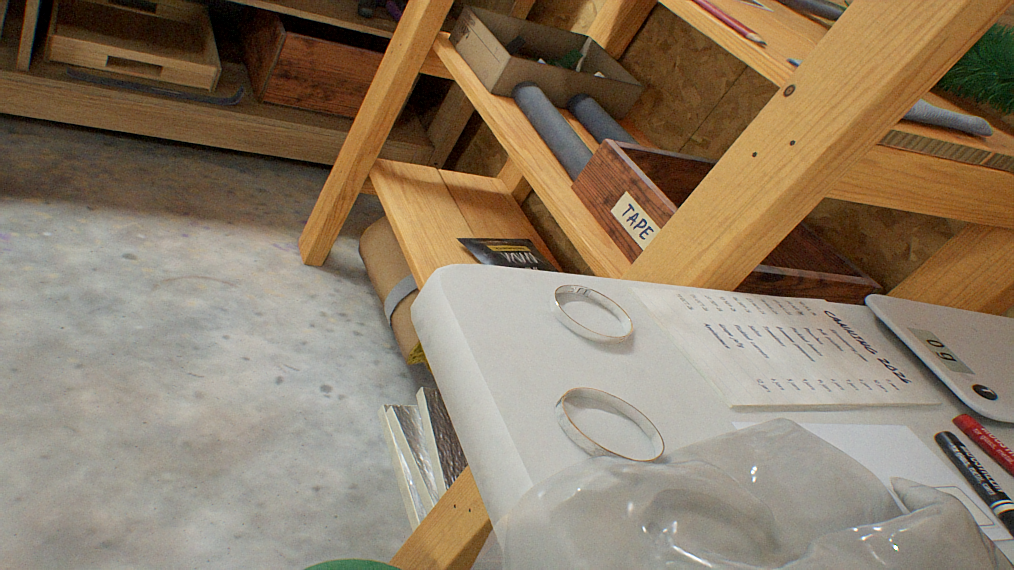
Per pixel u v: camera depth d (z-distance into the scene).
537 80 1.291
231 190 1.902
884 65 0.608
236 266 1.663
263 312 1.568
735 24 0.817
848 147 0.641
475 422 0.485
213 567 1.098
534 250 1.486
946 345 0.719
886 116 0.626
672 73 1.432
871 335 0.727
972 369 0.694
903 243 1.010
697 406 0.546
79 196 1.693
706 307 0.663
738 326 0.653
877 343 0.717
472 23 1.380
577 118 1.308
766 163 0.686
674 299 0.656
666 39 1.463
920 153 0.708
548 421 0.482
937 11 0.580
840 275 0.897
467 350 0.516
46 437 1.184
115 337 1.390
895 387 0.652
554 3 1.815
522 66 1.265
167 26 2.051
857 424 0.593
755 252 0.710
